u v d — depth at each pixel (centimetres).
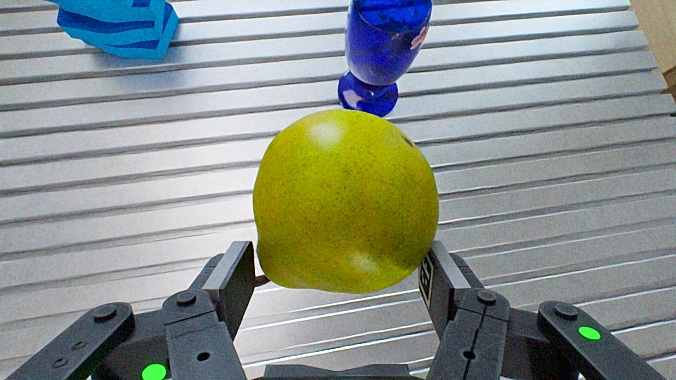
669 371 37.9
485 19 49.7
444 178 42.1
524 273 40.9
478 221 42.2
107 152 40.7
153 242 37.5
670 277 40.8
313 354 35.7
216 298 10.5
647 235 42.1
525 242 41.9
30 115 40.3
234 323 11.5
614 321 39.0
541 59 49.2
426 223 11.2
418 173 11.2
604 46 49.4
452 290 10.5
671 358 38.3
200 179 39.8
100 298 35.6
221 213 38.9
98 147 39.9
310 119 11.7
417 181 11.0
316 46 45.8
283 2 47.3
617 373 7.3
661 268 41.1
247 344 35.5
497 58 47.4
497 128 44.5
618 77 48.1
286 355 36.6
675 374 37.9
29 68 41.9
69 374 7.2
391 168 10.6
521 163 43.4
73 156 40.3
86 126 41.1
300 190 10.3
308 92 43.8
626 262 41.5
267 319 37.4
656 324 39.3
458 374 6.6
